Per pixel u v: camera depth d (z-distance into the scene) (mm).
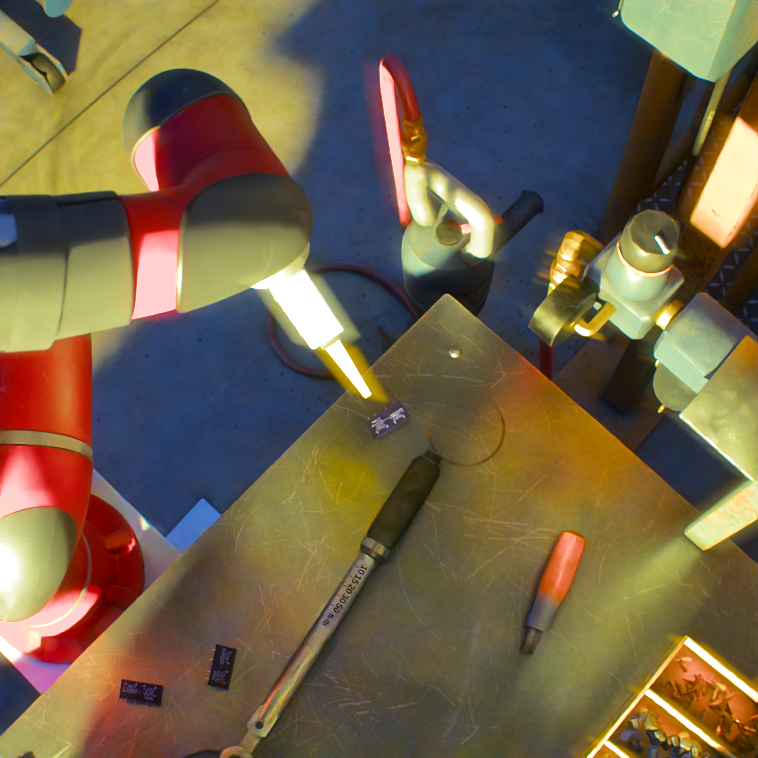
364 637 976
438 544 1001
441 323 1074
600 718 937
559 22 2264
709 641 953
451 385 1052
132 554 1113
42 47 2206
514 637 968
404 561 998
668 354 819
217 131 634
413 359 1063
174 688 968
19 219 521
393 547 983
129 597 1094
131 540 1118
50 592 821
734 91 2045
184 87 663
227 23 2314
